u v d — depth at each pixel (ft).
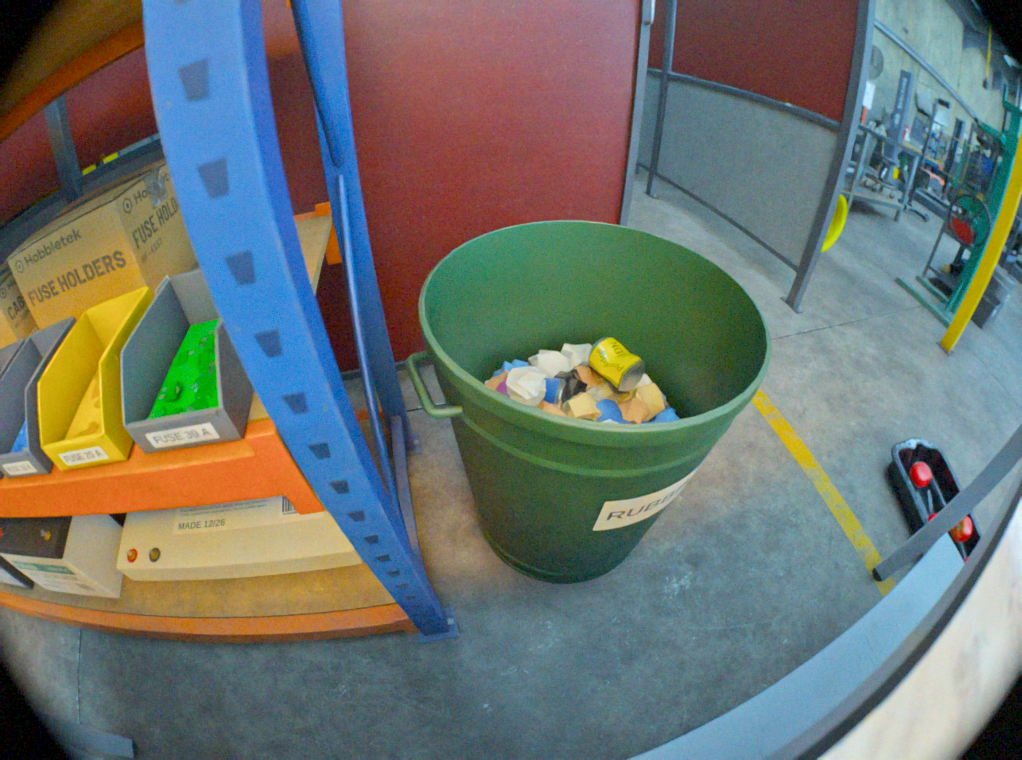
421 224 3.005
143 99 1.712
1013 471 2.670
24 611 1.262
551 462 1.443
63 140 1.470
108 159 4.695
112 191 1.052
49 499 0.738
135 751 1.106
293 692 1.879
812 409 3.703
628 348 2.719
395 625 1.987
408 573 1.519
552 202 3.167
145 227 1.185
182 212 0.497
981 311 5.150
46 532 1.252
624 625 2.339
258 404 0.995
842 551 2.532
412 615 1.912
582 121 2.756
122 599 1.684
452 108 2.477
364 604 2.012
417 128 2.509
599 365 2.325
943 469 2.746
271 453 0.886
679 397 2.477
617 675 2.090
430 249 3.166
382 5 1.854
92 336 0.987
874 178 9.722
